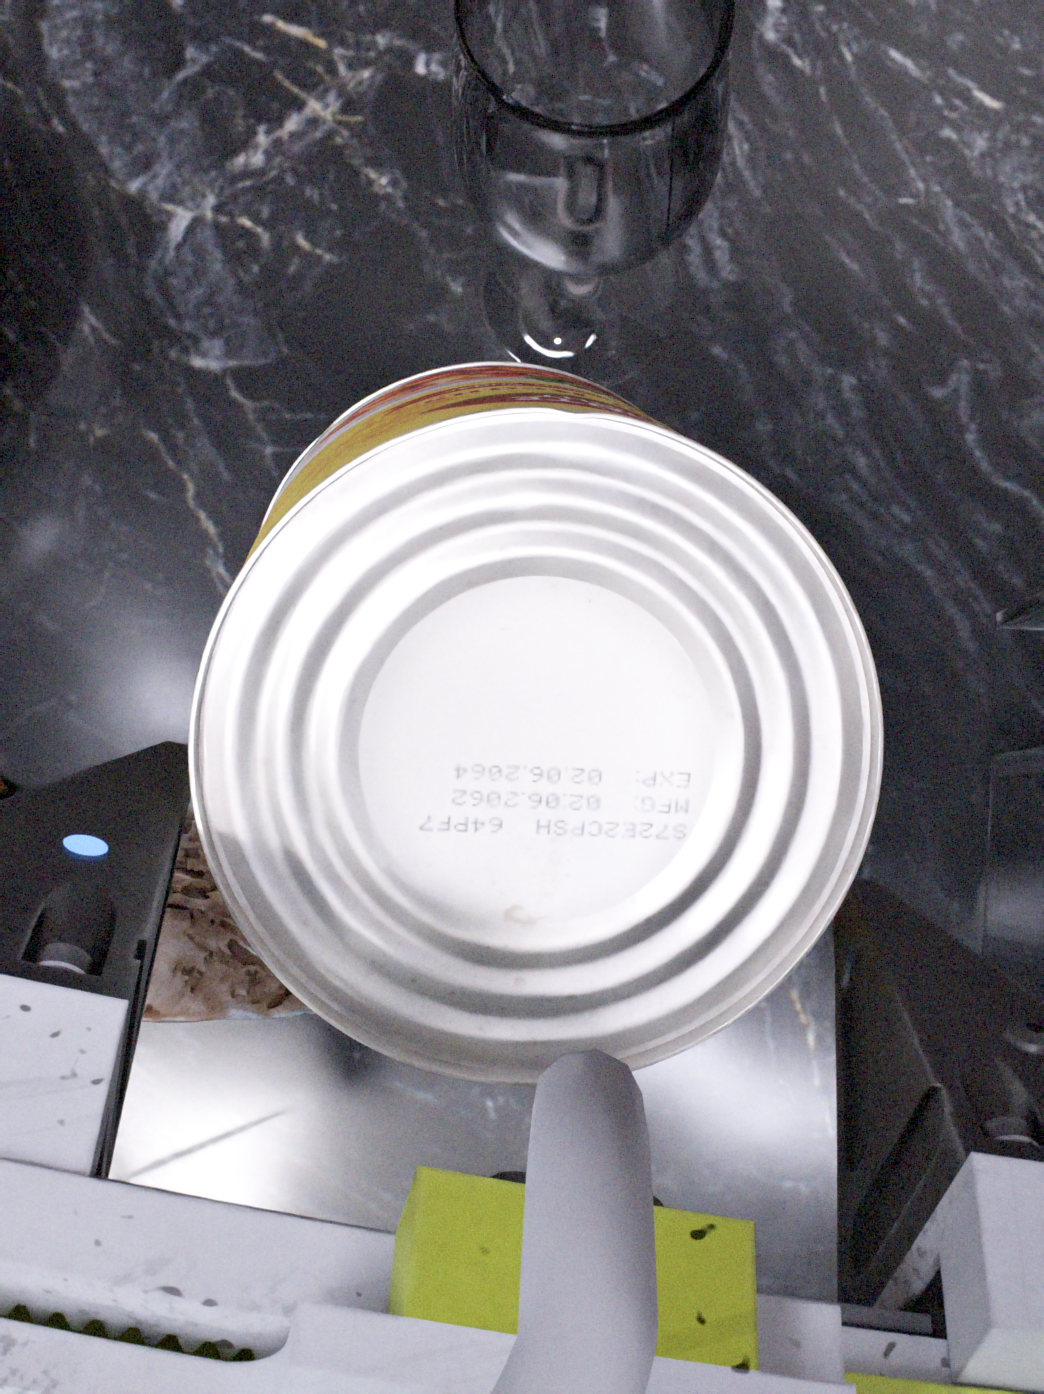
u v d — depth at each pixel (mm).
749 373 588
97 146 595
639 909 235
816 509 586
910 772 581
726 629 229
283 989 565
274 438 589
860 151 592
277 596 225
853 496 586
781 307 589
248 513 588
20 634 586
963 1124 202
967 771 581
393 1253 170
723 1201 574
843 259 590
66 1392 155
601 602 228
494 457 223
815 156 592
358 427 269
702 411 588
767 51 594
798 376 588
